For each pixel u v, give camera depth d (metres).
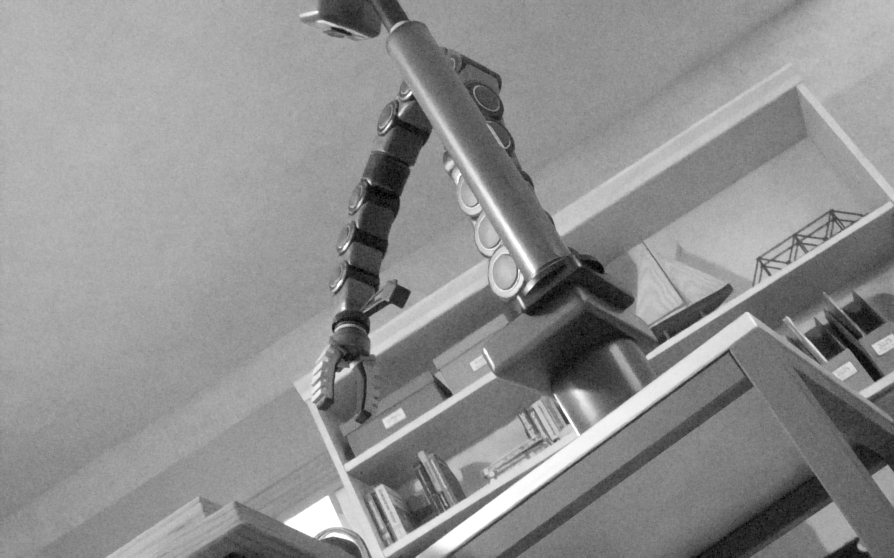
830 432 0.916
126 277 3.474
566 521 1.120
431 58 1.361
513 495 1.039
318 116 3.305
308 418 3.826
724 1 3.678
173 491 3.900
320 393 1.425
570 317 1.185
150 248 3.423
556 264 1.181
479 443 3.616
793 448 1.239
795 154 3.614
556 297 1.196
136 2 2.764
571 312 1.184
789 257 3.315
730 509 1.306
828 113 3.321
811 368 1.076
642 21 3.584
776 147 3.595
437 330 3.567
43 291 3.370
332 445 3.469
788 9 3.842
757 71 3.796
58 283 3.371
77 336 3.582
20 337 3.476
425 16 3.189
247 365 4.049
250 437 3.875
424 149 3.606
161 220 3.354
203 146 3.205
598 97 3.775
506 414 3.582
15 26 2.676
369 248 1.567
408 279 3.956
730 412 1.086
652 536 1.262
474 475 3.583
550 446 3.239
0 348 3.476
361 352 1.485
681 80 3.880
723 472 1.203
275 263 3.719
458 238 3.948
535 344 1.197
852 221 3.340
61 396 3.771
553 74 3.596
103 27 2.778
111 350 3.702
